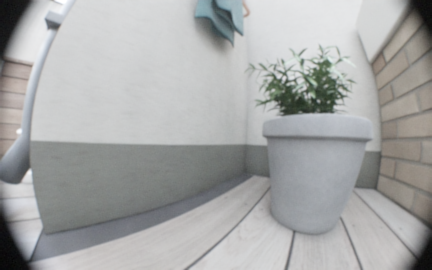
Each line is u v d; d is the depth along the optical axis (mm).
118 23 164
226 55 517
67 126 123
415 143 125
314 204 169
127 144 220
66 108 120
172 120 317
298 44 527
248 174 684
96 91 162
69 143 126
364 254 85
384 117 265
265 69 279
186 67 342
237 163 618
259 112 668
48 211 81
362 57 329
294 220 194
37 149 80
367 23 218
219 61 475
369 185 310
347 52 373
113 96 191
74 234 101
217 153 480
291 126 189
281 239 179
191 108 370
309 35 484
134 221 199
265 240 182
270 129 238
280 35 587
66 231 97
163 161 295
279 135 213
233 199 368
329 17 397
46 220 74
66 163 120
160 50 264
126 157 218
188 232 201
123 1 153
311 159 172
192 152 376
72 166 128
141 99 243
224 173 525
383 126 274
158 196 277
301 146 184
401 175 164
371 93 321
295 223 192
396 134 203
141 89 240
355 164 143
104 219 162
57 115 108
